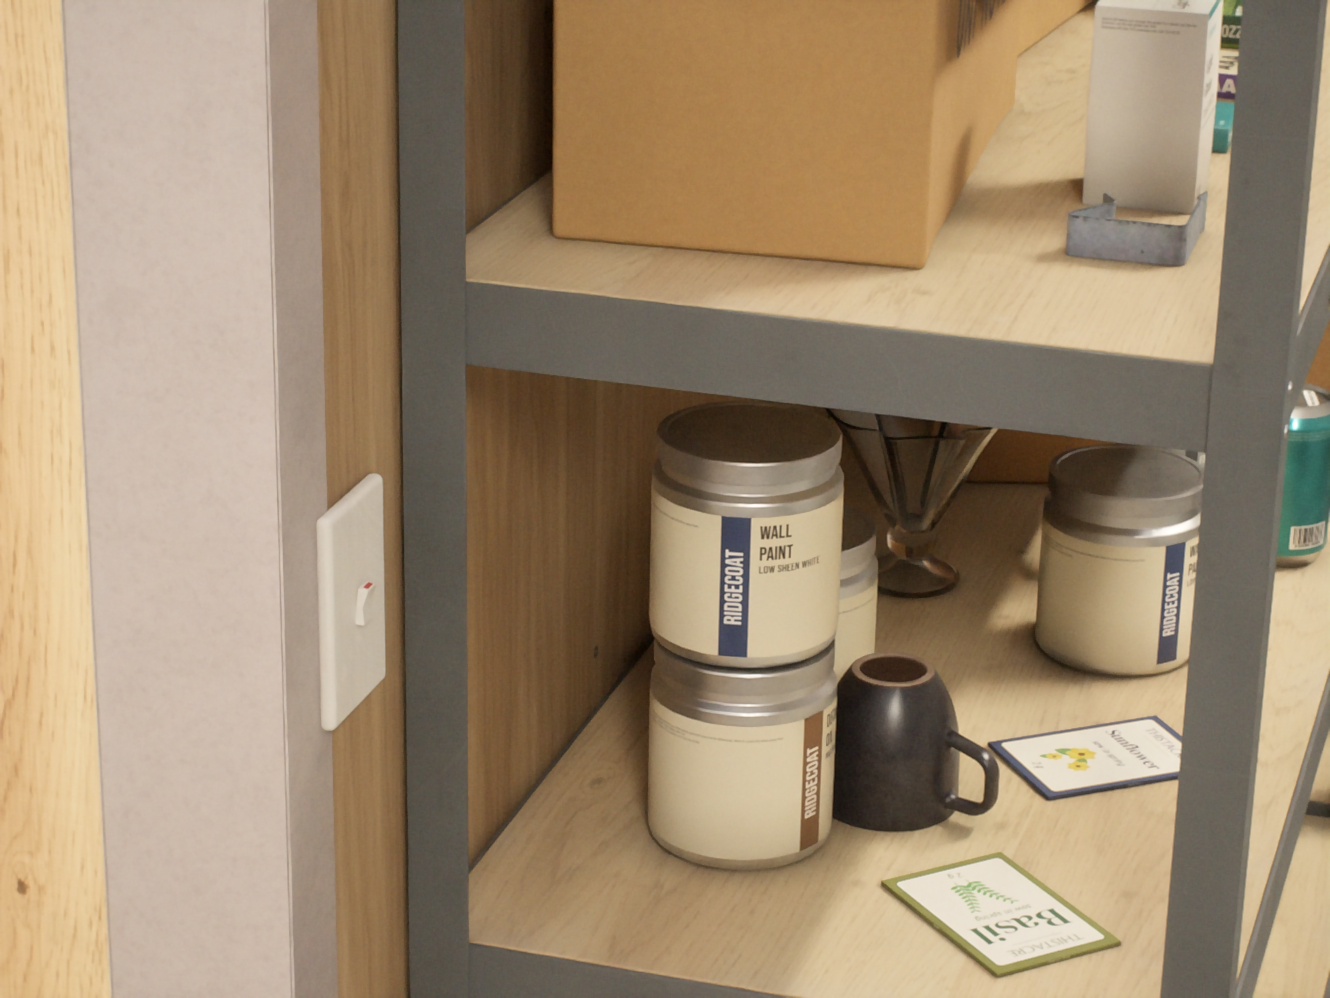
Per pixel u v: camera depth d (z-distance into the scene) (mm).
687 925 1811
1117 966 1776
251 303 1516
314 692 1620
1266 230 1514
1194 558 2119
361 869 1722
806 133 1664
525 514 1913
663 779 1873
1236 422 1551
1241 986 1760
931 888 1850
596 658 2090
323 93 1540
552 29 1850
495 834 1912
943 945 1795
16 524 1682
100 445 1567
